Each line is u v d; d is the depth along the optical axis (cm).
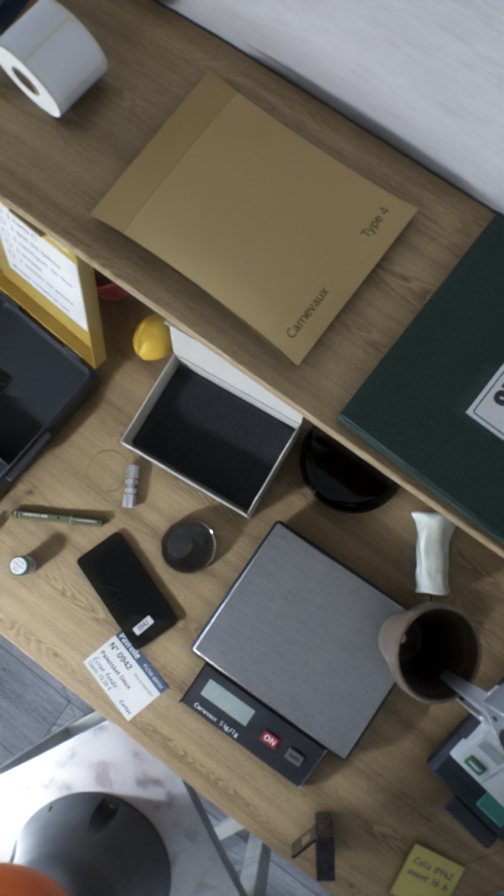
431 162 69.0
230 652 109.3
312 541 115.4
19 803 118.6
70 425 120.0
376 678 107.7
